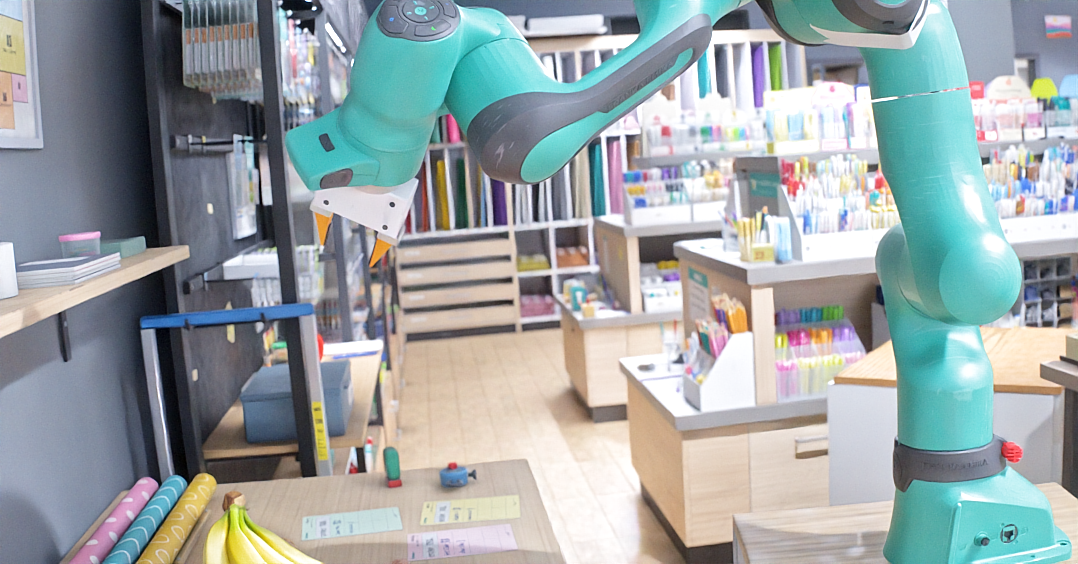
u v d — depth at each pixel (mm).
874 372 2749
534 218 9033
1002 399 2483
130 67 2123
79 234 1426
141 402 2022
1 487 1289
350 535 1494
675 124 5712
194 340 2090
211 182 2397
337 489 1720
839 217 3384
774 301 3844
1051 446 2419
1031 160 3589
